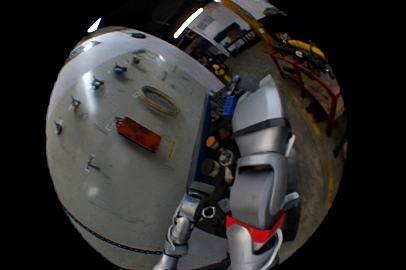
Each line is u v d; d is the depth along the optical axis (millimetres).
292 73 708
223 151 545
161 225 286
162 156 450
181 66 1064
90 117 243
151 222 268
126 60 471
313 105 493
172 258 108
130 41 613
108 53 371
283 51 493
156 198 342
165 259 97
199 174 588
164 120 538
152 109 510
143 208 284
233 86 785
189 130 637
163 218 311
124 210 225
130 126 332
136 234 190
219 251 359
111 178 251
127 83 440
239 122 113
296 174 179
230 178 397
